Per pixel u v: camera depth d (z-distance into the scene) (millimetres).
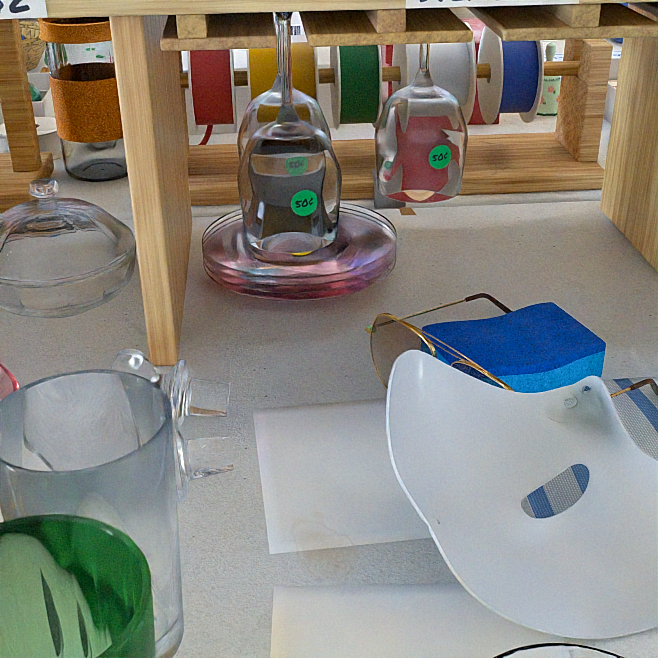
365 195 884
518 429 491
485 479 472
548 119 1106
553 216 846
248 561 463
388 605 436
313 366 624
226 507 499
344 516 491
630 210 787
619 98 799
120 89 533
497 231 818
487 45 908
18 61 855
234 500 504
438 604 436
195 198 872
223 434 557
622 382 600
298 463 531
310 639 419
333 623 427
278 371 619
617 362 624
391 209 866
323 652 412
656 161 731
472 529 439
